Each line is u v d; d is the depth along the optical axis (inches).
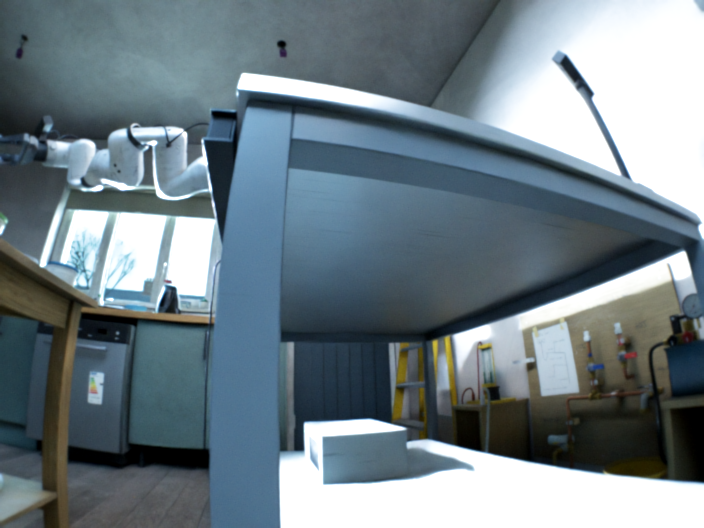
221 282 8.00
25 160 26.84
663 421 28.26
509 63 62.38
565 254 25.09
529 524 18.09
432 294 35.60
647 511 14.20
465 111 80.31
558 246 23.38
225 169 12.94
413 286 32.36
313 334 58.69
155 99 89.72
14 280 16.87
